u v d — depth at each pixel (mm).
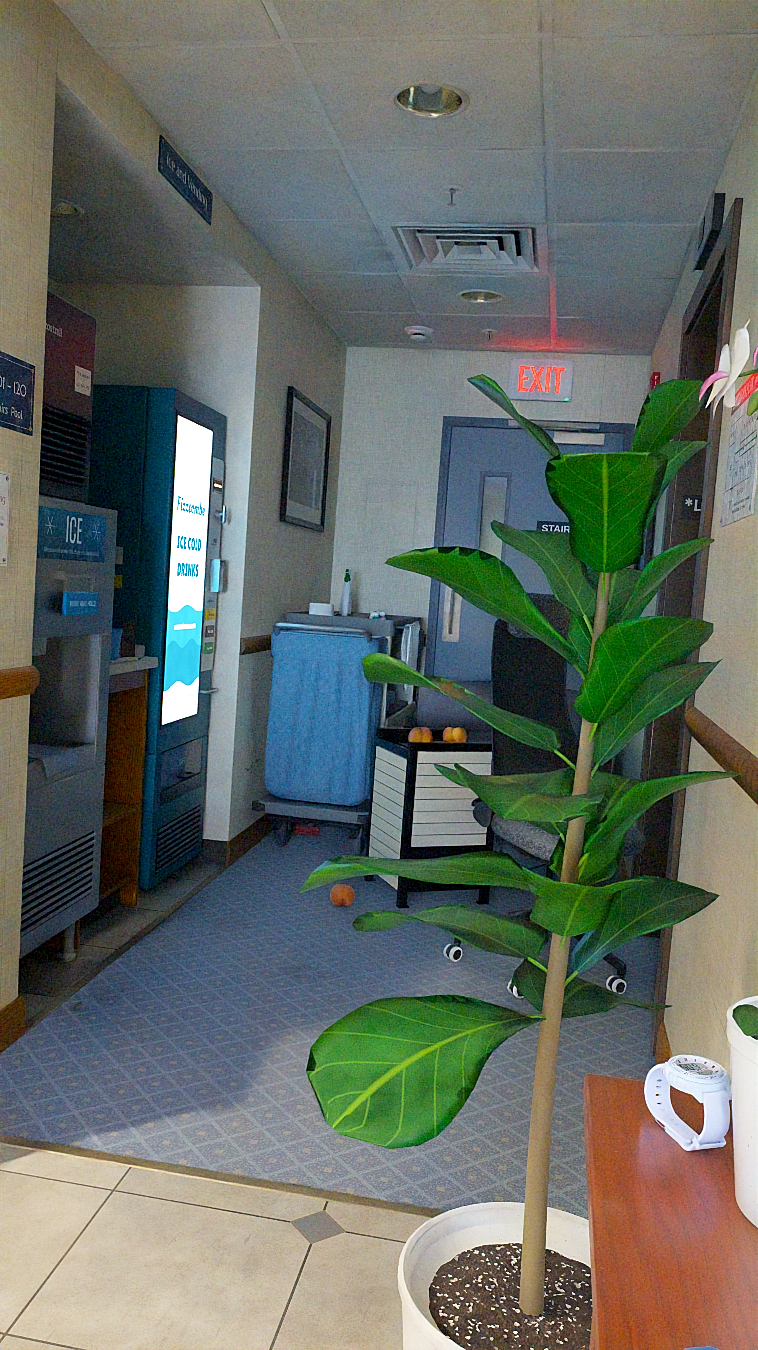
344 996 3034
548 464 1112
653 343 5178
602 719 1230
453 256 4052
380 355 5686
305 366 4881
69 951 3160
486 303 4636
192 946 3352
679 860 2722
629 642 1140
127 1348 1610
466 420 5618
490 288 4418
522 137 2935
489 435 5604
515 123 2851
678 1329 578
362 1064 1172
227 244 3689
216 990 3013
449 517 5674
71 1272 1773
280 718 4447
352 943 3483
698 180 3146
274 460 4502
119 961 3182
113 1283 1753
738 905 1888
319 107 2849
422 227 3742
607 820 1204
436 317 4953
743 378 2342
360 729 4383
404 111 2816
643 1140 779
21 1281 1743
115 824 3697
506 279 4276
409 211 3577
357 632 4270
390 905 3925
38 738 3102
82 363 2997
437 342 5460
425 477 5691
